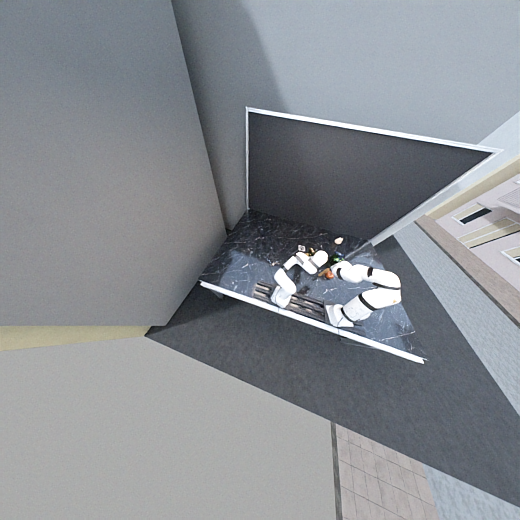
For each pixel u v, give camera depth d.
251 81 0.916
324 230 1.549
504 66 0.623
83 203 0.557
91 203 0.580
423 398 1.217
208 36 0.822
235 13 0.731
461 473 0.964
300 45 0.747
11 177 0.399
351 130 0.843
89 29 0.449
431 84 0.717
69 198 0.517
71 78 0.445
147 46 0.600
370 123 0.899
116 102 0.560
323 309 0.870
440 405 1.198
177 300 1.436
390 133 0.794
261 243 1.275
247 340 1.368
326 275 1.065
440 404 1.202
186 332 1.356
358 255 1.316
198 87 1.029
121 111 0.583
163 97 0.724
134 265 0.852
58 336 0.701
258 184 1.363
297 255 0.717
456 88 0.703
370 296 0.498
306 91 0.875
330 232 1.535
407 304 1.871
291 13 0.682
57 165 0.469
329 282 1.055
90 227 0.600
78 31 0.431
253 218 1.553
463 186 1.004
